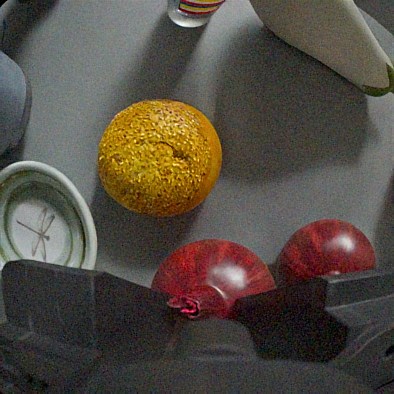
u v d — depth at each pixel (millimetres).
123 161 128
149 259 172
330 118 189
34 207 142
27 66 132
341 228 145
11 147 128
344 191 201
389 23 524
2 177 122
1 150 117
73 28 136
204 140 139
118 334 53
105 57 147
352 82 173
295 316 55
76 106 148
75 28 136
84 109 149
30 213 142
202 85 164
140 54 152
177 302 91
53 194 143
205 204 176
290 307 59
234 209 181
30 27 125
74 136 150
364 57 134
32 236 143
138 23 147
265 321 73
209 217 177
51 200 144
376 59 136
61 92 143
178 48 157
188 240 176
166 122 130
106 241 164
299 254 150
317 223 159
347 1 101
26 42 127
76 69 143
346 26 113
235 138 174
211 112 168
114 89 152
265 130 178
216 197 177
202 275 122
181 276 125
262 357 71
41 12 124
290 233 194
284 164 185
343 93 190
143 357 66
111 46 146
